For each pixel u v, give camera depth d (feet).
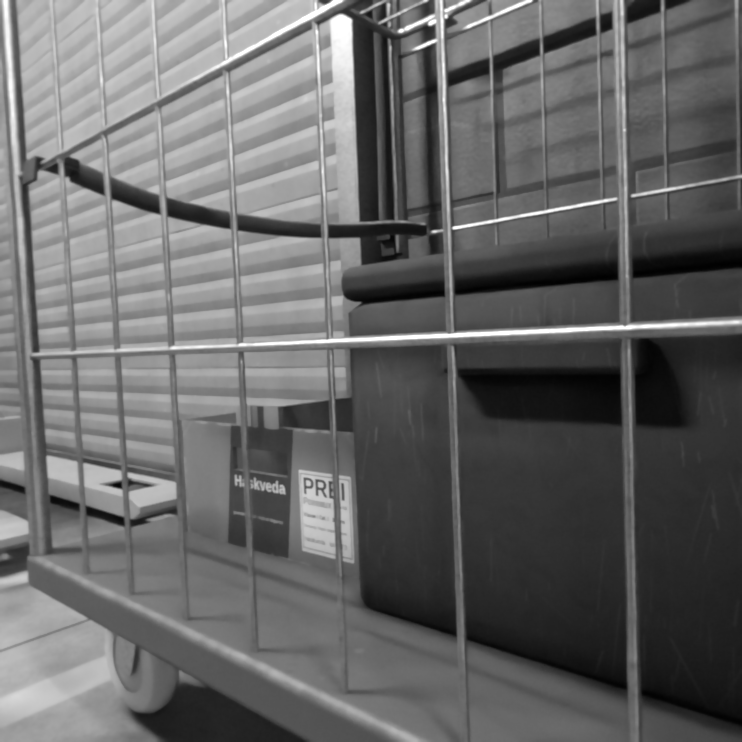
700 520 1.191
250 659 1.512
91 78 6.630
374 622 1.678
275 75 4.732
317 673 1.428
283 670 1.448
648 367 1.211
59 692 2.601
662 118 3.129
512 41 3.629
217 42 5.222
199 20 5.363
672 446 1.215
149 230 5.982
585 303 1.307
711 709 1.199
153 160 5.918
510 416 1.435
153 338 6.044
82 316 6.980
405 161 4.180
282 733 2.266
